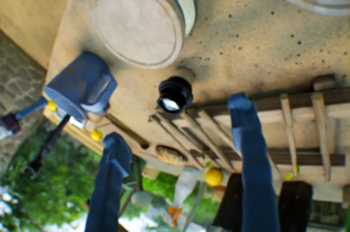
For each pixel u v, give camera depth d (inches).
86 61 11.57
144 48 6.49
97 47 11.34
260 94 8.13
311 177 11.64
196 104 11.68
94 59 11.87
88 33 10.43
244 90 8.51
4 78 92.57
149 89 12.87
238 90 8.74
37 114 105.84
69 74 10.79
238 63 7.38
